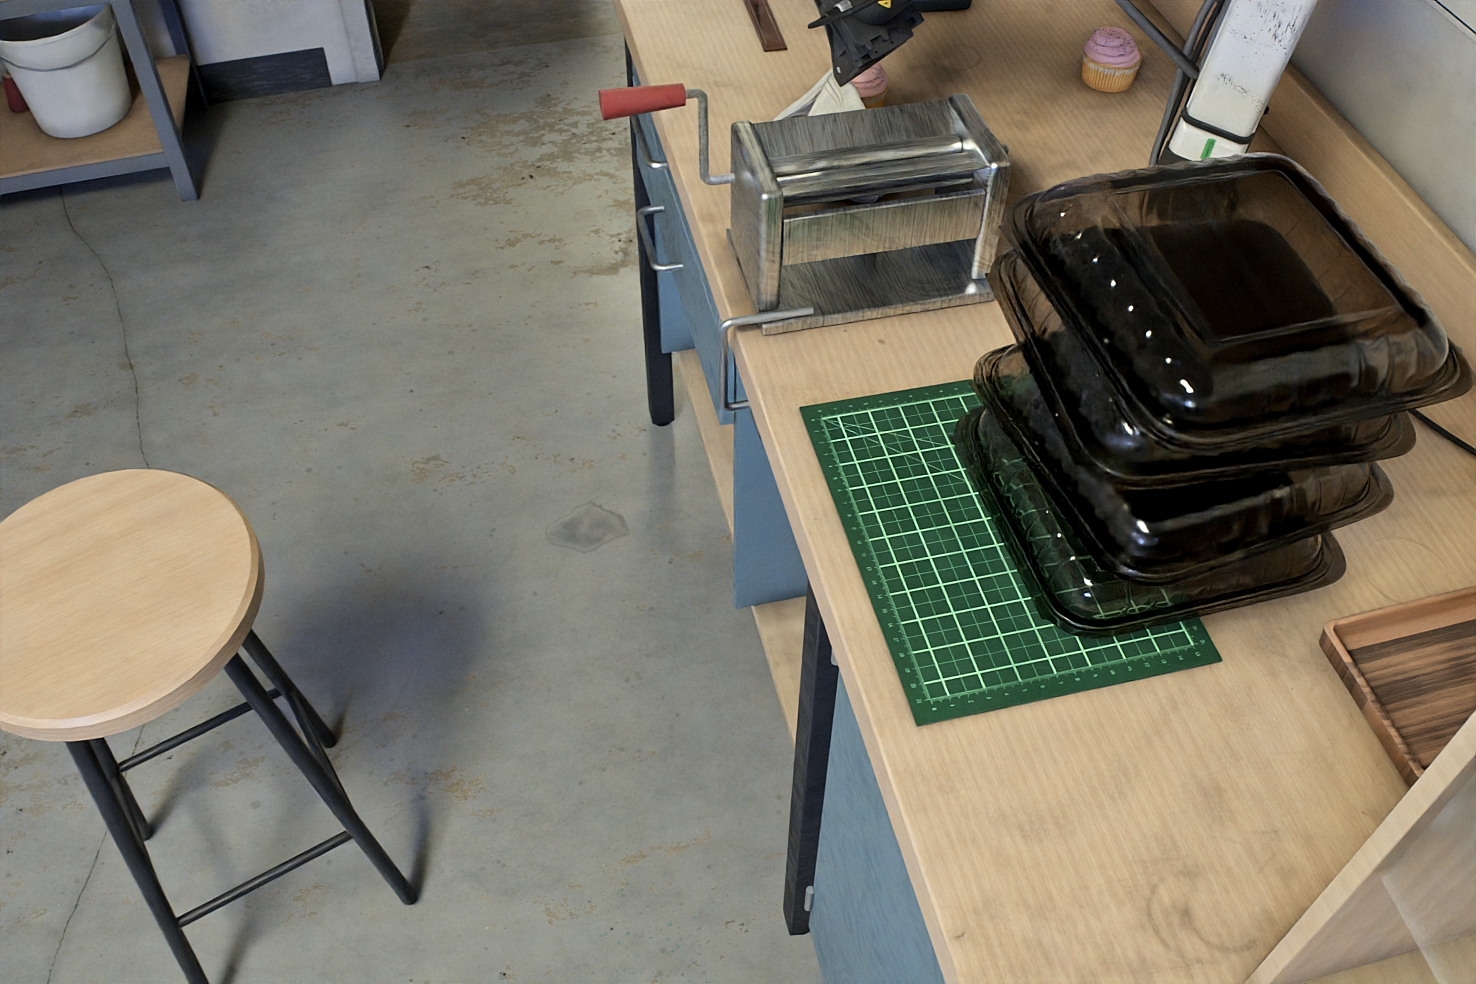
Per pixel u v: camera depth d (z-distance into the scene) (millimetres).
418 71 3051
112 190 2756
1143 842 791
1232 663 877
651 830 1770
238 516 1293
